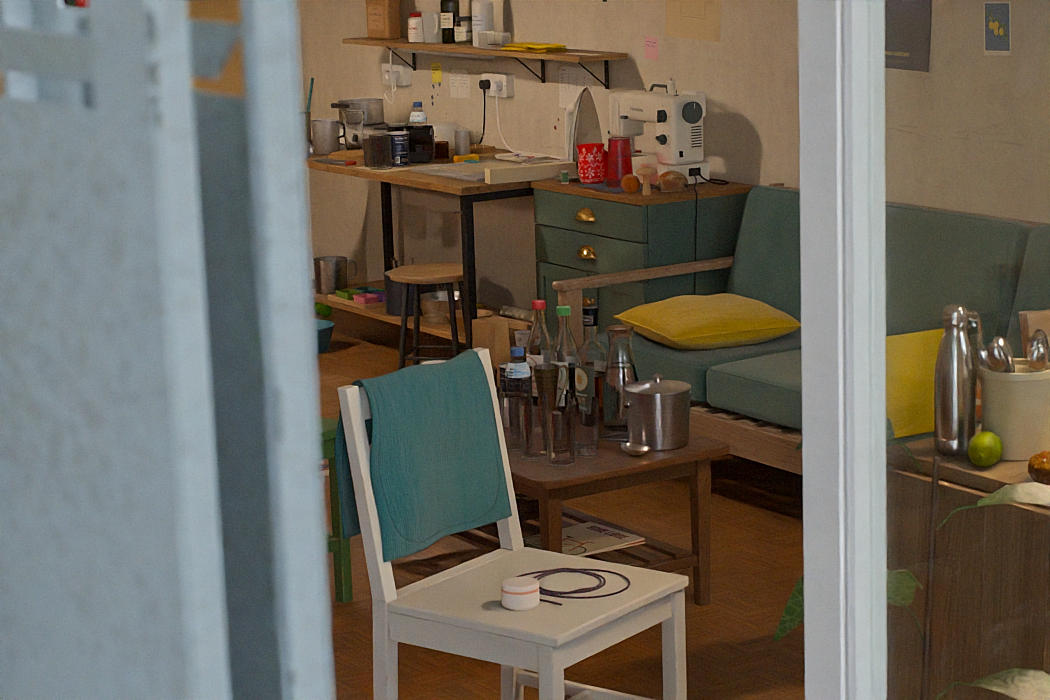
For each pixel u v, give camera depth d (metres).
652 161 7.504
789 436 6.126
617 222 7.280
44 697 0.957
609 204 7.304
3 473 0.962
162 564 0.831
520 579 4.176
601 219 7.353
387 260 9.347
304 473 0.837
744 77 7.382
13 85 1.069
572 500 6.591
